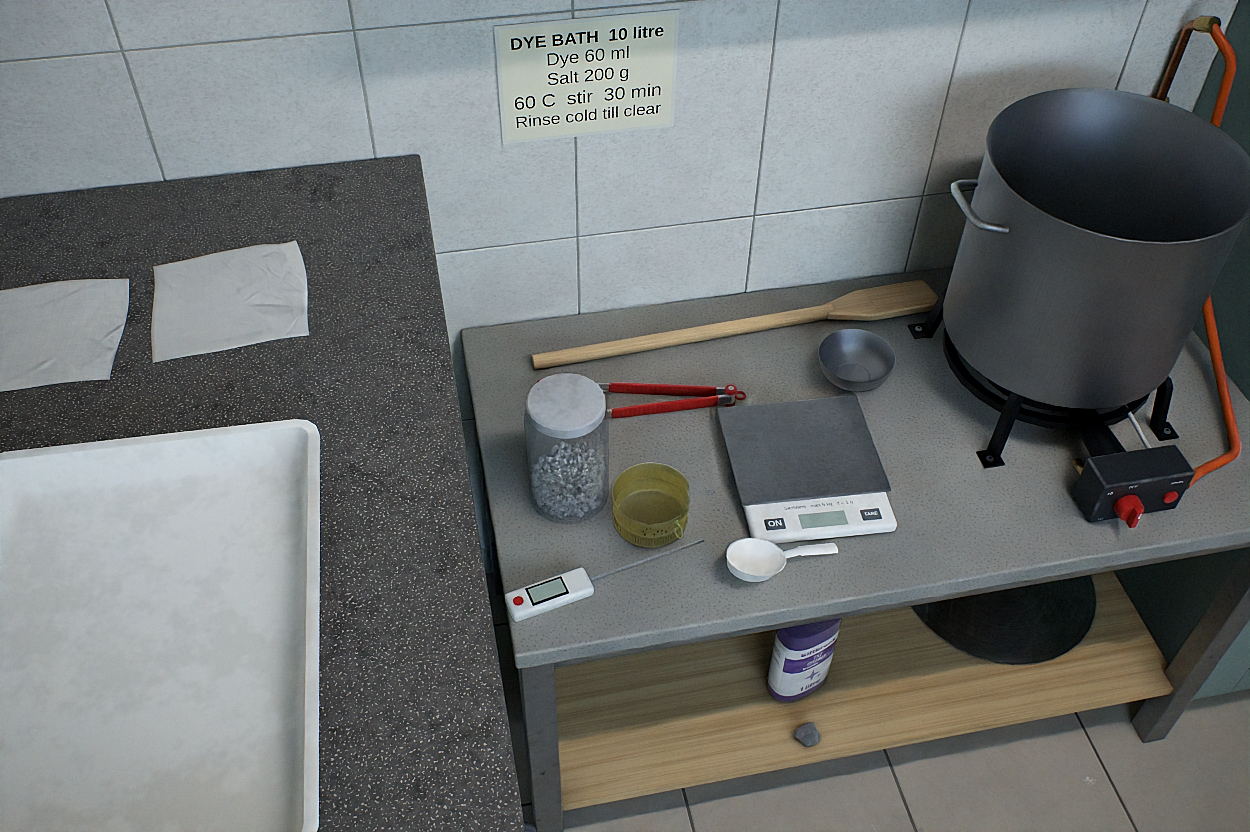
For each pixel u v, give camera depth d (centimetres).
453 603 101.6
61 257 132.0
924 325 169.1
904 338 169.1
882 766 189.0
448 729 93.6
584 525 145.4
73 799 88.7
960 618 188.4
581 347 163.8
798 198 164.9
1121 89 162.7
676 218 163.0
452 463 112.4
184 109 136.3
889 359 161.9
